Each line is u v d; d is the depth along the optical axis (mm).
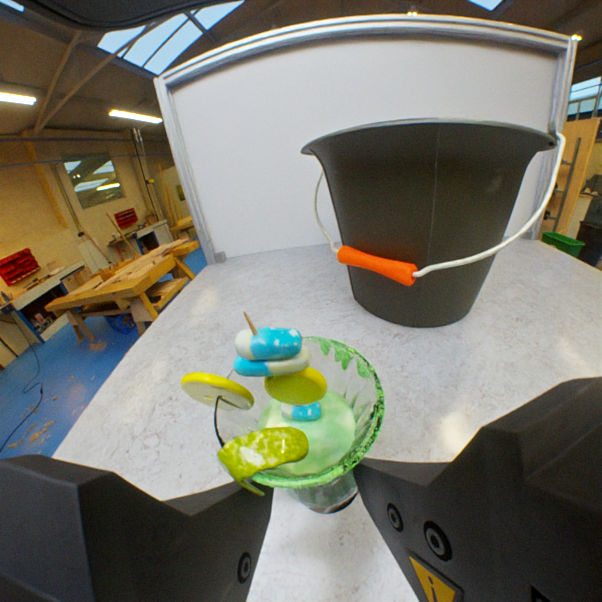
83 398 1245
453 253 181
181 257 2130
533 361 172
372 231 214
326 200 529
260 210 557
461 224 159
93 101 2458
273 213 560
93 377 1454
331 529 108
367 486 55
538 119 289
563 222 1849
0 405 1161
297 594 74
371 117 389
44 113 1895
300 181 504
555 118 262
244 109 395
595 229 1176
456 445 137
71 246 3185
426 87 321
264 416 77
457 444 137
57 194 2695
